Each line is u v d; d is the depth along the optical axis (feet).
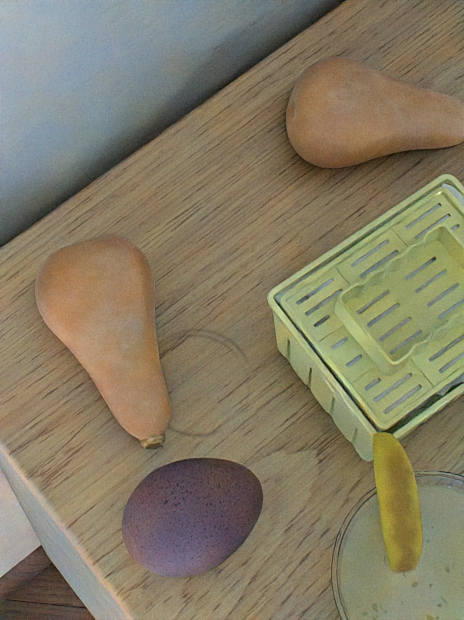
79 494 2.446
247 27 2.854
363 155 2.621
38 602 5.201
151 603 2.363
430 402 2.509
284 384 2.538
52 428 2.499
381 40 2.872
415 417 2.252
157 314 2.599
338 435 2.496
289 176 2.730
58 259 2.437
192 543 2.236
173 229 2.677
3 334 2.580
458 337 2.328
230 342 2.574
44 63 2.376
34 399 2.524
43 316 2.459
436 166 2.741
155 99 2.810
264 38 2.961
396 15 2.900
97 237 2.486
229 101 2.805
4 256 2.650
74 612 5.183
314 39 2.872
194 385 2.537
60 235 2.671
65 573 4.626
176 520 2.236
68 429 2.499
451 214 2.424
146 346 2.435
